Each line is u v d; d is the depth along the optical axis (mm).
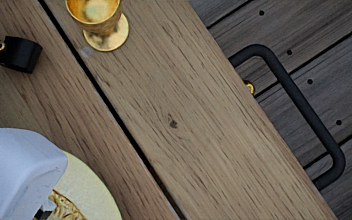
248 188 724
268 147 730
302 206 720
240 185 725
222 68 744
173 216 722
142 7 757
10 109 743
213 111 737
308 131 1334
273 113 1341
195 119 737
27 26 757
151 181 728
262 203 721
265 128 733
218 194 724
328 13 1369
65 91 745
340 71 1350
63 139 737
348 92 1344
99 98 743
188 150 732
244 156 729
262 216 719
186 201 724
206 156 730
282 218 718
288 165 727
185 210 722
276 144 730
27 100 744
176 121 737
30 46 722
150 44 750
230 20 1372
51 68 749
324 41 1360
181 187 726
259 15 1372
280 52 1359
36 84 747
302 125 1336
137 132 736
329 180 734
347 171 1321
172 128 736
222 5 1377
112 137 736
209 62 746
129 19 755
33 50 724
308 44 1360
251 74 1354
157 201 724
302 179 724
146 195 726
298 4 1373
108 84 745
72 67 749
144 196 725
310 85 1348
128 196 726
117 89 744
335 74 1350
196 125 736
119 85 744
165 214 722
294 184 723
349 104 1340
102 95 1285
